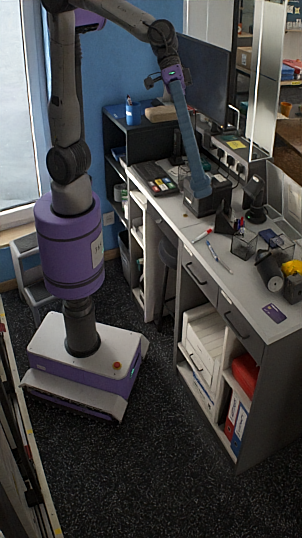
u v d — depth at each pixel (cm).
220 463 188.3
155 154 232.7
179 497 175.8
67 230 163.3
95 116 252.7
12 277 280.8
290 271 149.4
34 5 218.5
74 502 173.4
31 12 217.8
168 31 111.7
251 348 147.5
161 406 214.1
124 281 290.5
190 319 201.7
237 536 160.5
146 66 250.7
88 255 173.6
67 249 167.7
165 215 191.7
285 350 143.6
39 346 212.0
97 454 192.6
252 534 160.7
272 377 149.0
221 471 185.0
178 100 108.8
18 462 175.4
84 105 246.1
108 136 258.6
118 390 201.6
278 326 137.6
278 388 156.0
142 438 199.6
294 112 488.2
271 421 168.8
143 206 221.5
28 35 223.7
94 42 229.4
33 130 254.0
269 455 188.9
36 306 242.4
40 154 263.7
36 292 249.6
